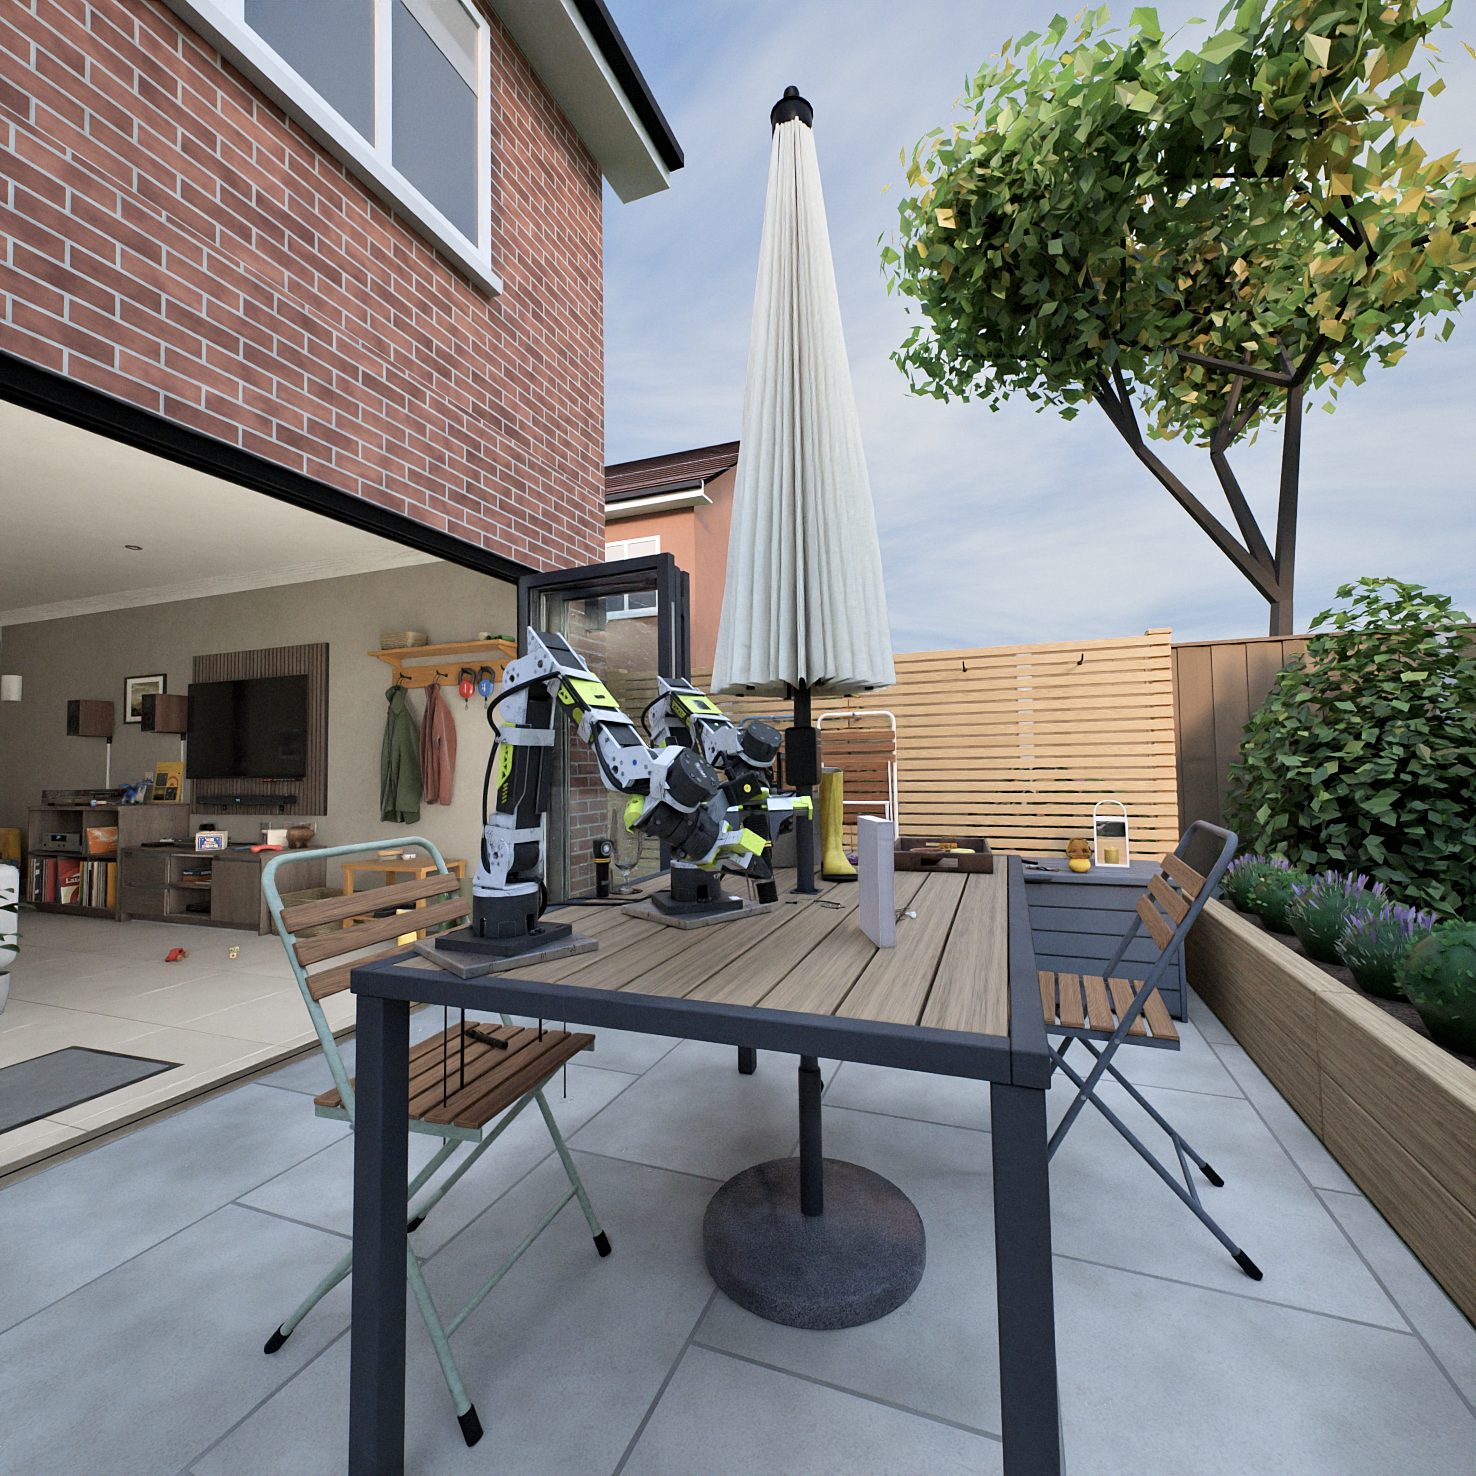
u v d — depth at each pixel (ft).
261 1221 5.169
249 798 15.911
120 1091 7.342
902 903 4.464
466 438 10.763
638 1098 6.958
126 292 6.632
